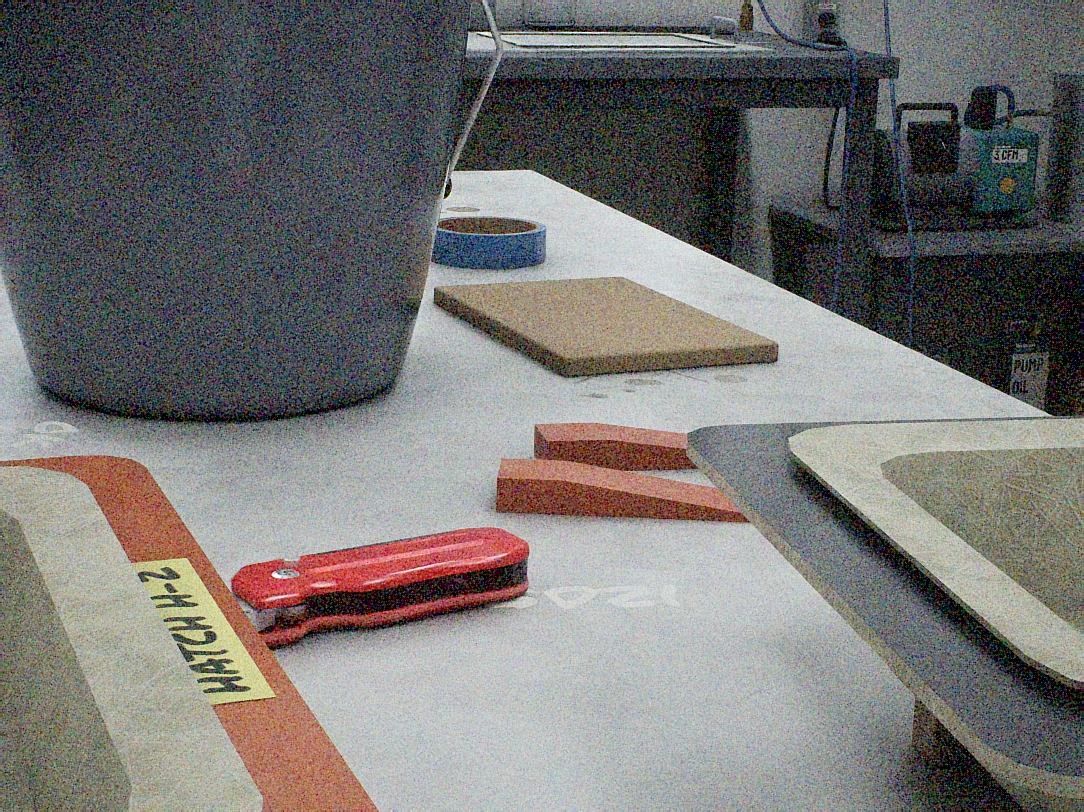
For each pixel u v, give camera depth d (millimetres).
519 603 774
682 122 3937
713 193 3940
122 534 611
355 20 963
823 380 1153
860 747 655
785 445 674
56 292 1008
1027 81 4140
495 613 767
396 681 699
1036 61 4135
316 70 960
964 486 665
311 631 743
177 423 1023
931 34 4049
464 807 604
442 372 1147
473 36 3428
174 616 543
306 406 1037
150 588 564
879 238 3659
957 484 665
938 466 663
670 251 1557
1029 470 670
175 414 1021
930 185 3758
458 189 1848
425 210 1052
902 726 672
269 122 959
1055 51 4142
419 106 1014
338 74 967
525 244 1470
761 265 4064
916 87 4068
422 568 750
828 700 692
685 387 1127
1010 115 3846
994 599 519
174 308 989
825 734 664
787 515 598
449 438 1009
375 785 617
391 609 756
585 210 1746
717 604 783
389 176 1011
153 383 1010
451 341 1226
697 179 3976
